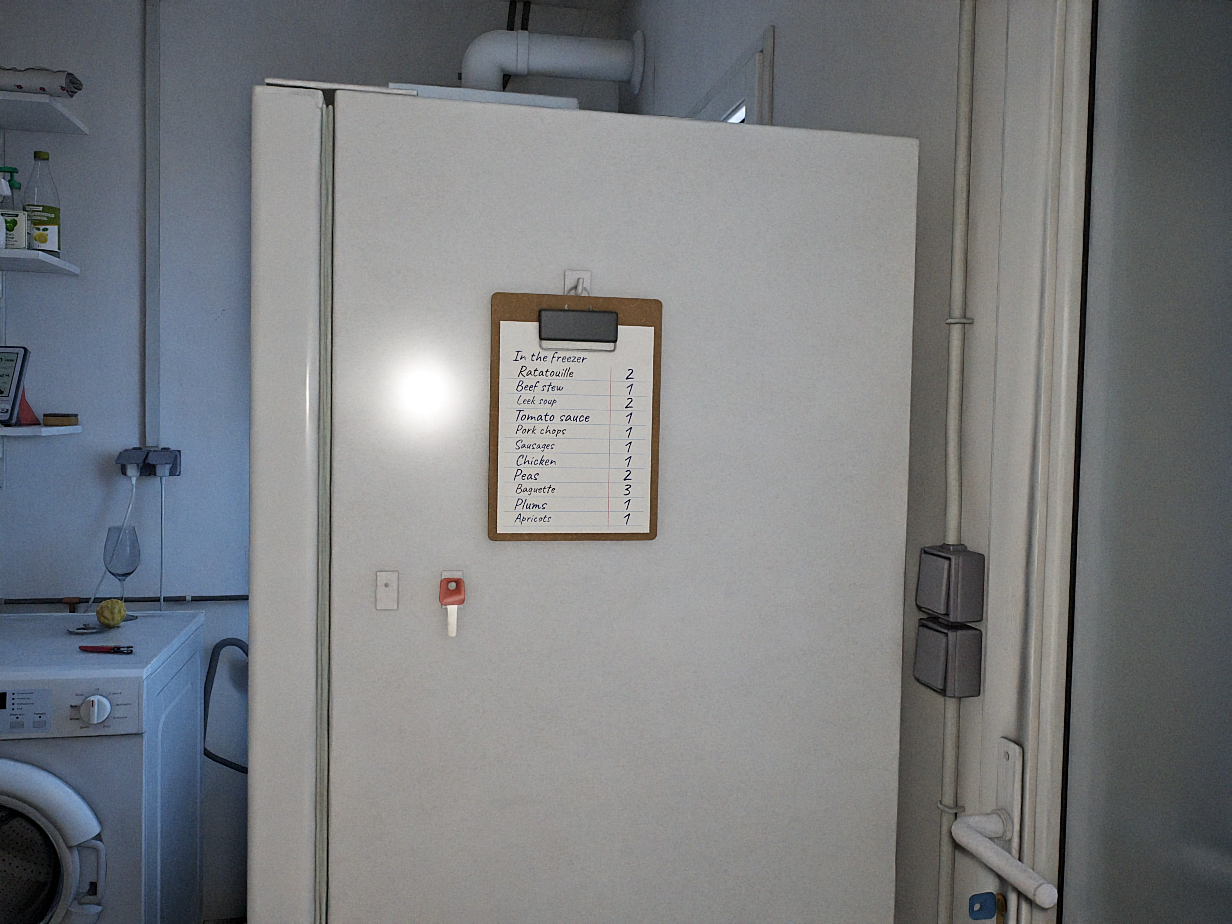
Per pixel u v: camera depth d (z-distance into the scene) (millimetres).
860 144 1022
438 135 936
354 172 922
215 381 2643
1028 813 878
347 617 939
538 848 986
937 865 1074
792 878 1043
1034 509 872
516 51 2477
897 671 1057
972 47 1008
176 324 2617
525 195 955
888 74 1208
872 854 1060
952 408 1022
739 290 1003
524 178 954
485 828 974
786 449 1020
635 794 1004
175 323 2617
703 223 992
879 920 1065
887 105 1209
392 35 2696
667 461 995
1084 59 837
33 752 1970
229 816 2700
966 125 1010
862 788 1054
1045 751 864
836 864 1052
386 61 2696
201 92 2605
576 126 962
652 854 1010
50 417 2462
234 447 2660
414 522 947
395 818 956
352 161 921
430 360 944
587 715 990
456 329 947
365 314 930
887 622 1052
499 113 947
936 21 1097
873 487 1042
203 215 2619
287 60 2644
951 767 1021
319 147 921
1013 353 905
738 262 1001
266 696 927
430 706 958
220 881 2702
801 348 1019
